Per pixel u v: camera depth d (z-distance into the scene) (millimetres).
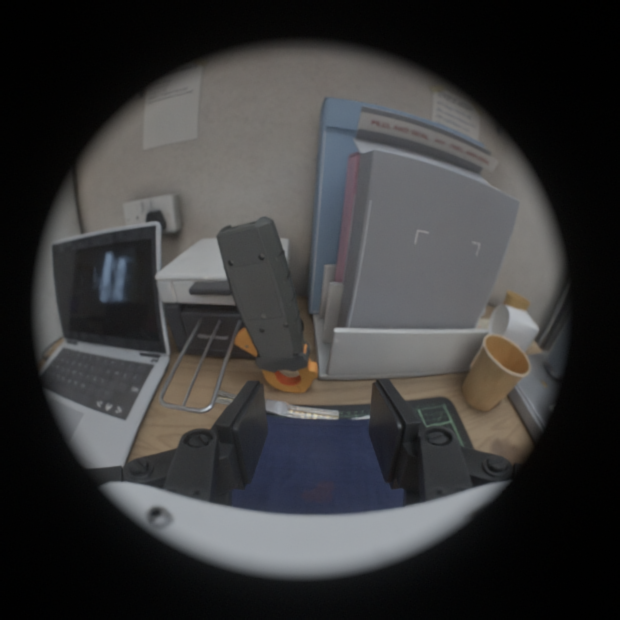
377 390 88
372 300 278
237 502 173
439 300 279
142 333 319
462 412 273
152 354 327
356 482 198
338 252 369
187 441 57
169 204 399
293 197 443
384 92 307
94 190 380
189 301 296
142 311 309
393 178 198
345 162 308
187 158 381
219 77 282
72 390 229
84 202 391
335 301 341
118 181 383
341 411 285
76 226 400
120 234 275
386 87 299
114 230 273
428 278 261
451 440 50
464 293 273
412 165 188
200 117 332
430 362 320
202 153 379
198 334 328
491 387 243
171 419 251
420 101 308
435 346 301
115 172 368
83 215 411
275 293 216
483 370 257
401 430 60
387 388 84
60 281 282
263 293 217
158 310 311
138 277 295
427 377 340
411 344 297
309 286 470
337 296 337
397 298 277
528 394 241
